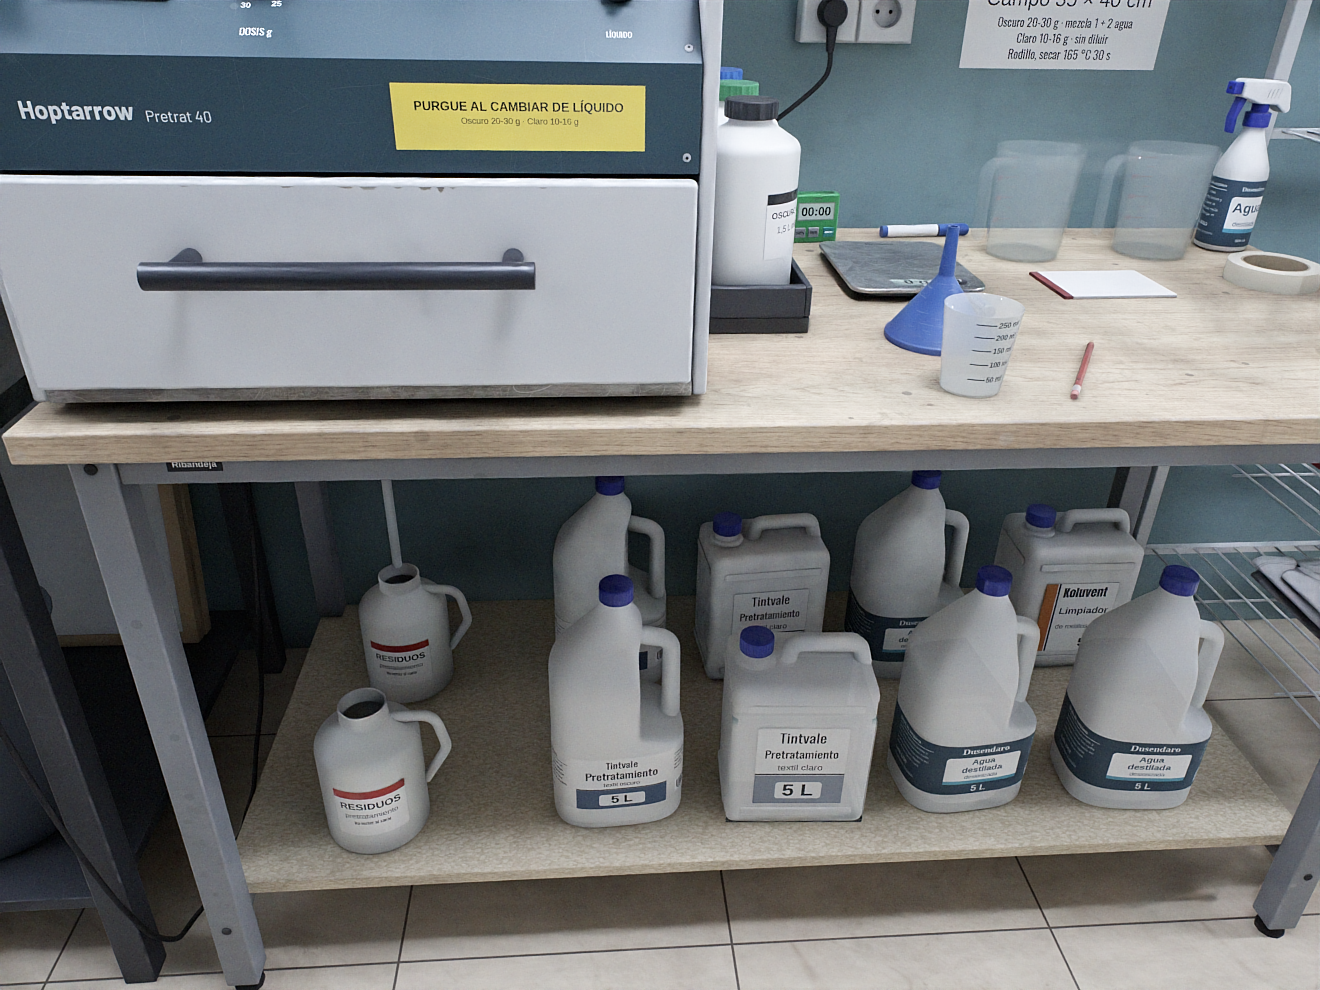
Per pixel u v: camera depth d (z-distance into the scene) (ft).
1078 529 5.189
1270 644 6.478
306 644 6.227
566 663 4.031
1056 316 3.885
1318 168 5.228
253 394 2.921
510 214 2.659
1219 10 4.812
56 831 4.457
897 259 4.331
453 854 4.224
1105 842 4.352
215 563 5.893
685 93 2.605
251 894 4.155
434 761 4.288
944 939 4.510
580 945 4.445
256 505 5.726
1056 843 4.341
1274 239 5.401
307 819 4.375
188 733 3.504
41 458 2.847
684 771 4.670
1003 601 4.112
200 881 3.857
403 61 2.518
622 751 4.145
